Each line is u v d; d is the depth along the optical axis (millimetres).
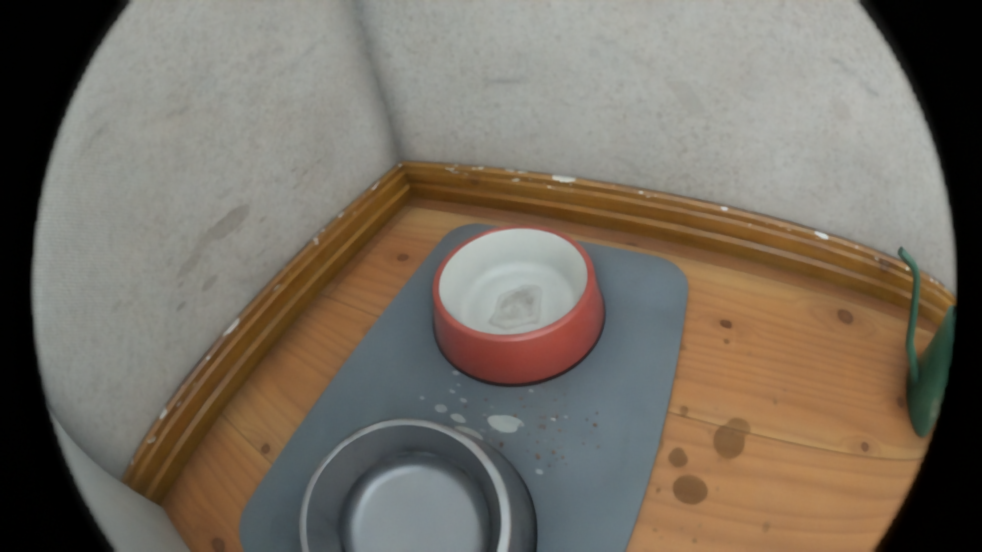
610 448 262
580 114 370
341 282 453
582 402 294
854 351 262
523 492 236
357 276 456
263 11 270
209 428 320
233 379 346
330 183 434
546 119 393
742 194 338
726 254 384
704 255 390
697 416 268
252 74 293
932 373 152
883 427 197
